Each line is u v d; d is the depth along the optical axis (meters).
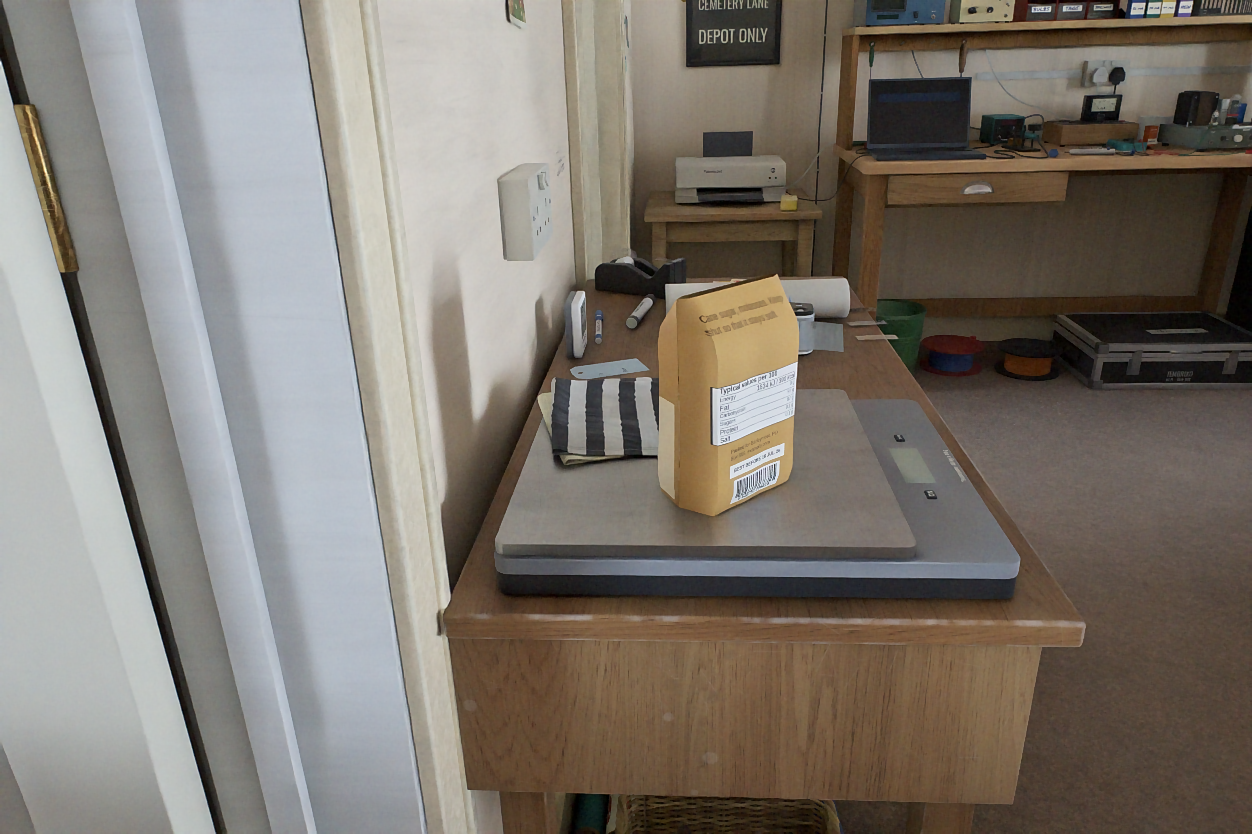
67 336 0.509
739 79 3.261
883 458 0.784
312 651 0.603
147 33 0.455
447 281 0.732
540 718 0.679
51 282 0.496
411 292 0.565
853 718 0.661
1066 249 3.426
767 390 0.662
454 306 0.754
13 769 0.603
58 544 0.527
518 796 0.738
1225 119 2.797
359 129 0.492
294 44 0.453
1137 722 1.553
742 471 0.669
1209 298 3.371
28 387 0.488
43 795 0.610
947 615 0.621
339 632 0.595
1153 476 2.422
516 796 0.738
